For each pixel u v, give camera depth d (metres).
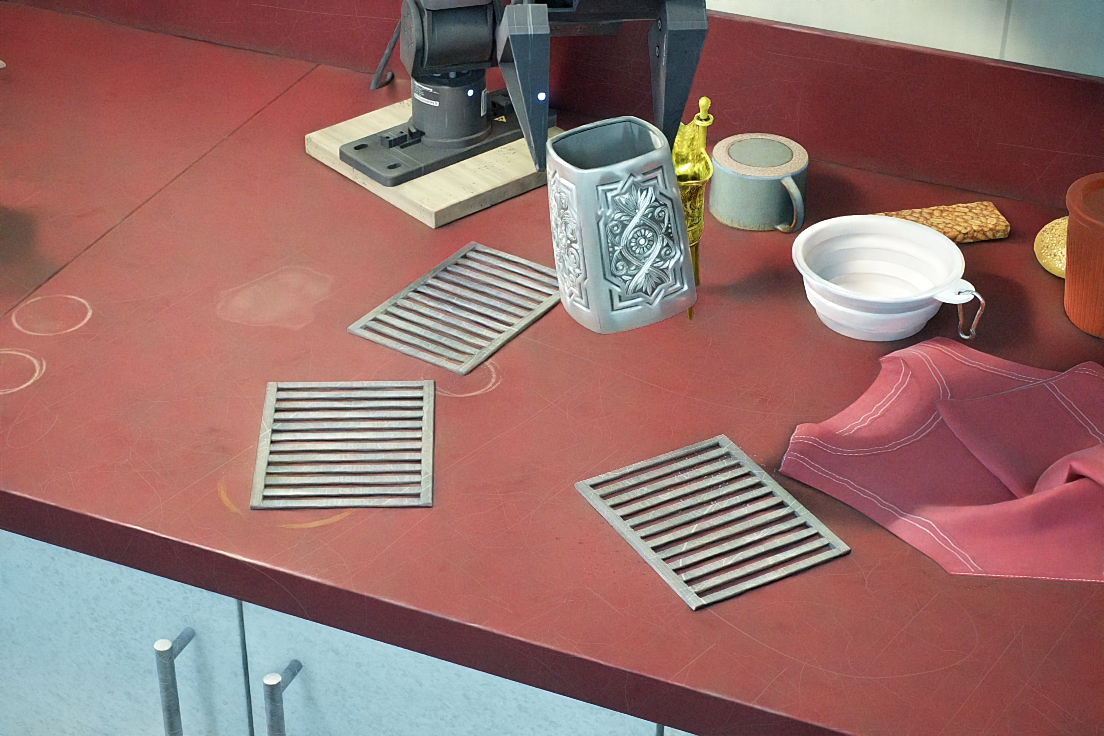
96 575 1.391
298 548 1.305
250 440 1.406
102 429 1.415
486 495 1.355
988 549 1.307
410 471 1.375
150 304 1.557
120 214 1.677
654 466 1.385
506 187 1.697
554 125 1.783
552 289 1.576
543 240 1.648
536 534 1.320
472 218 1.678
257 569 1.295
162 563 1.329
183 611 1.374
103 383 1.464
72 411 1.433
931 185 1.736
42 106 1.847
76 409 1.435
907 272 1.580
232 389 1.459
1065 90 1.649
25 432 1.411
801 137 1.766
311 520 1.330
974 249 1.643
